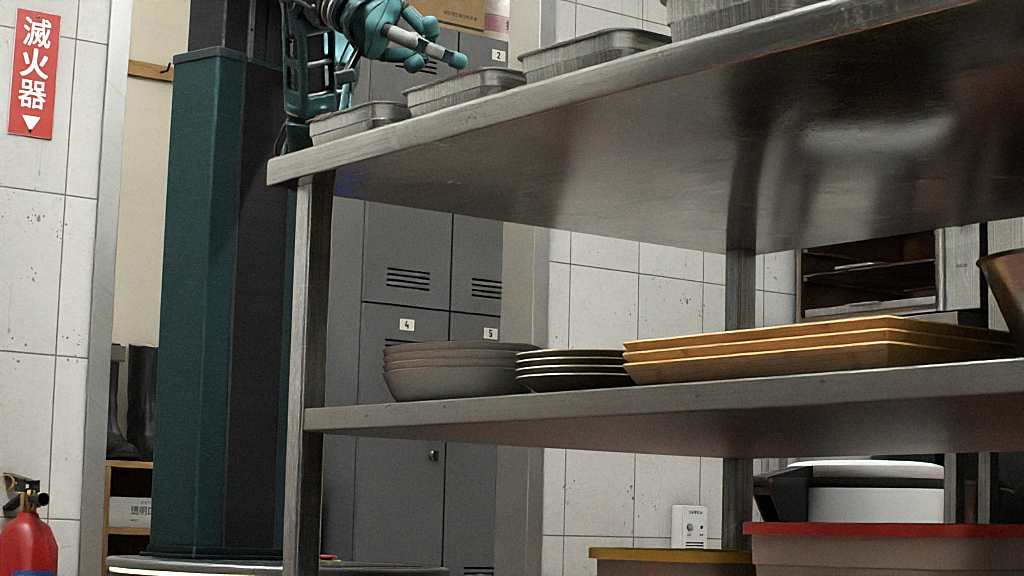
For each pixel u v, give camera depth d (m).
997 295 1.607
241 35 2.952
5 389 3.289
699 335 1.847
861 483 2.901
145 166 5.374
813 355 1.722
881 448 2.469
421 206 2.609
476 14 5.701
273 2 3.009
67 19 3.427
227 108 2.912
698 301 4.325
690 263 4.321
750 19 1.806
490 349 2.281
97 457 3.377
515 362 2.284
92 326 3.395
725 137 2.099
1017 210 2.499
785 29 1.712
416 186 2.457
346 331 5.324
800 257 4.494
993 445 2.338
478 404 2.101
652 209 2.581
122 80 3.477
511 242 4.105
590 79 1.941
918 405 1.656
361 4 2.440
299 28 2.532
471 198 2.535
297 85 2.584
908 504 2.902
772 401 1.727
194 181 2.898
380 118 2.344
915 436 2.162
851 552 1.694
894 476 2.901
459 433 2.338
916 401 1.608
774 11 1.780
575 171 2.325
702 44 1.804
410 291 5.365
